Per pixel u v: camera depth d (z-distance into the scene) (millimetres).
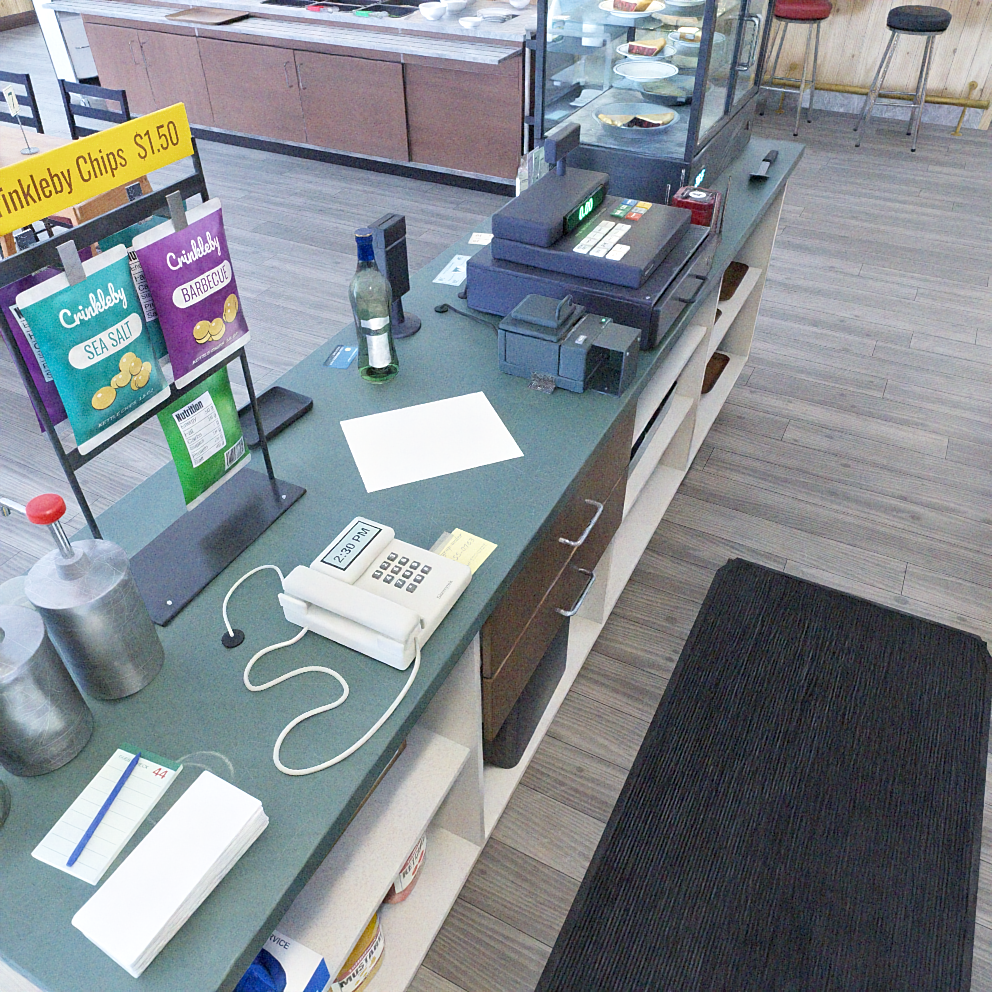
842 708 2106
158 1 5014
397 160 4888
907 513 2671
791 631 2297
